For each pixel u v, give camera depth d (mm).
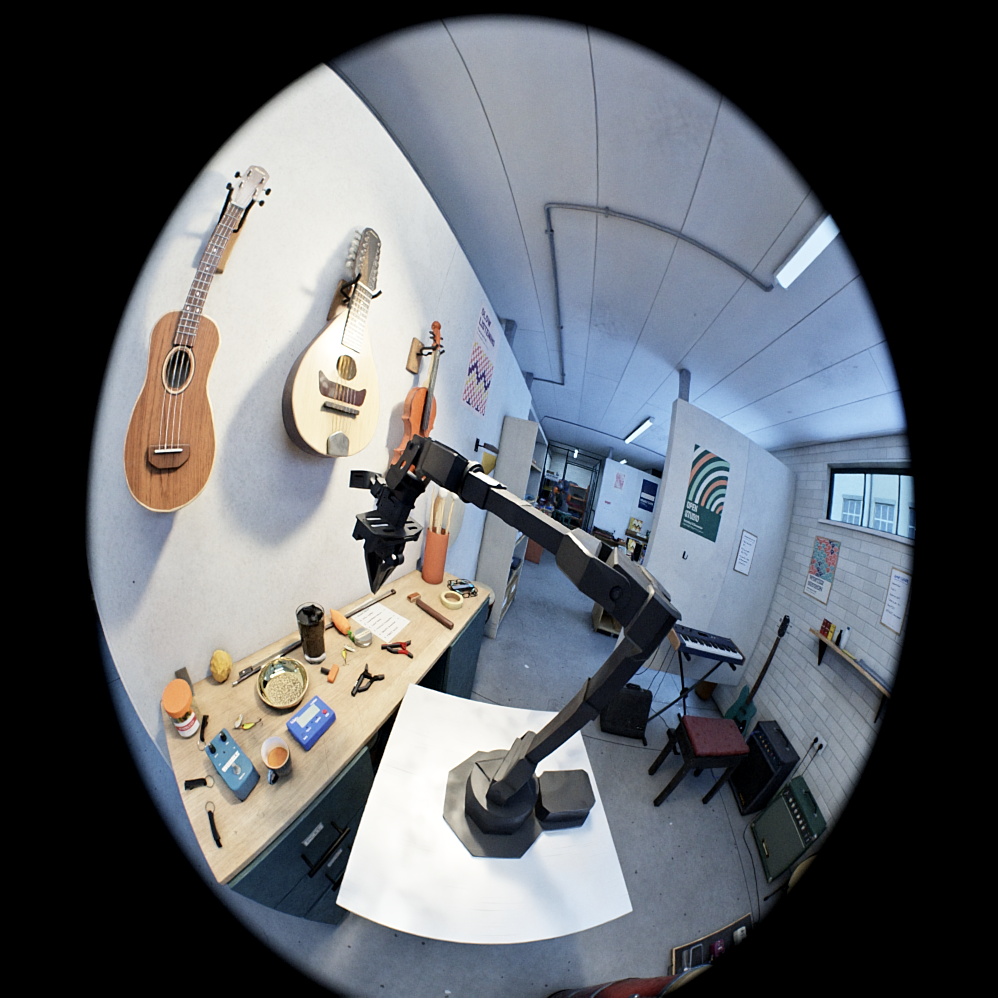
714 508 1429
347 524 716
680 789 869
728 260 402
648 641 163
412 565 1190
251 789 129
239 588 341
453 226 854
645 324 1195
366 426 547
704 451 1415
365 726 404
